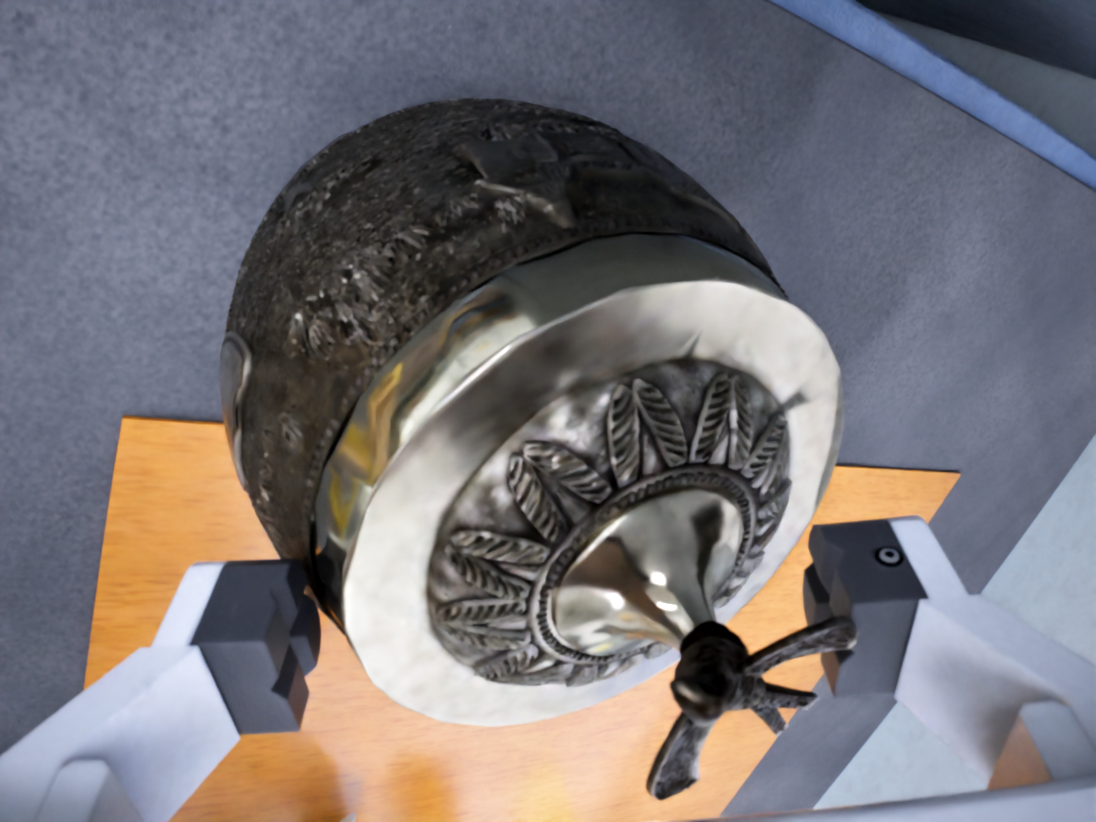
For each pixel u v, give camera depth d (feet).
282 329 0.361
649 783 0.293
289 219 0.392
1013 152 0.801
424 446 0.305
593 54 0.549
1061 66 1.368
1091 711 0.262
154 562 0.605
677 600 0.340
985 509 1.224
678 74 0.586
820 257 0.757
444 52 0.505
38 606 0.585
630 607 0.346
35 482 0.533
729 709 0.310
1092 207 0.920
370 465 0.315
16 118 0.418
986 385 1.023
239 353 0.386
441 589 0.342
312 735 0.796
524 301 0.313
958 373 0.976
